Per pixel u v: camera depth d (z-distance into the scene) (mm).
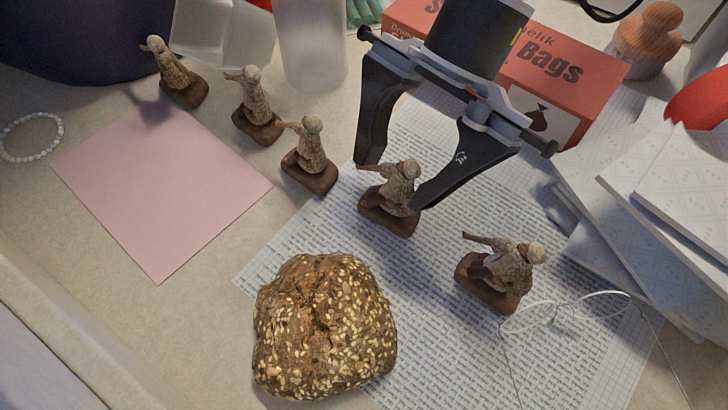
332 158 438
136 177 427
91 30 422
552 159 395
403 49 336
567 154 396
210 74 498
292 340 317
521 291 320
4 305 276
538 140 284
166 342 350
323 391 313
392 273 377
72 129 460
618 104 470
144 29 448
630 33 468
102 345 269
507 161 434
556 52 429
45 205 414
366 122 356
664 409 322
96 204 412
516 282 318
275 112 468
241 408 325
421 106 470
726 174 328
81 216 408
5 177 430
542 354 342
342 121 461
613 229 360
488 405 324
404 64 332
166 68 421
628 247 352
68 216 408
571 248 366
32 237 397
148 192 418
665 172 321
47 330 266
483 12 276
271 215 406
